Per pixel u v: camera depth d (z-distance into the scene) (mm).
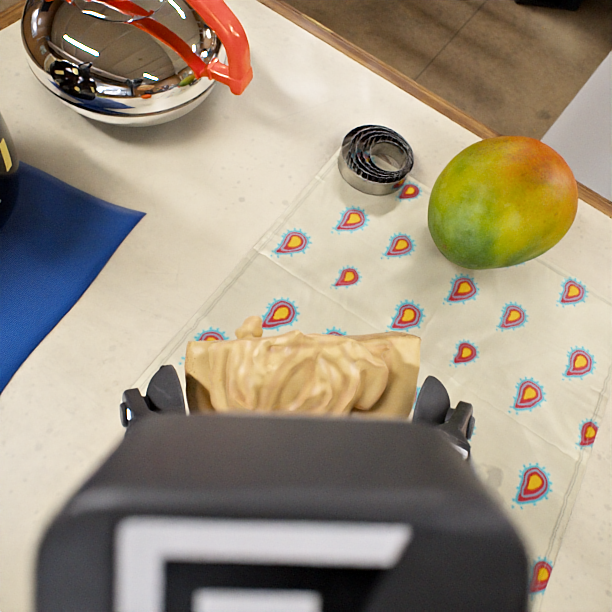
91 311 452
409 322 496
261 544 50
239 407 234
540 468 454
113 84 467
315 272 504
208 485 51
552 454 461
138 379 432
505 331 509
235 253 500
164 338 452
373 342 261
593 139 968
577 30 2026
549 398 486
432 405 233
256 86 601
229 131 565
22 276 455
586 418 483
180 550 50
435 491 52
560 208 457
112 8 461
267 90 601
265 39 638
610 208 607
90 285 463
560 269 554
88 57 458
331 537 50
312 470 55
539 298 534
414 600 52
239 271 492
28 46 475
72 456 400
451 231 462
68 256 470
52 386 420
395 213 551
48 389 419
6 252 463
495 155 460
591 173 998
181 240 497
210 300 474
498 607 52
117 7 462
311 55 638
